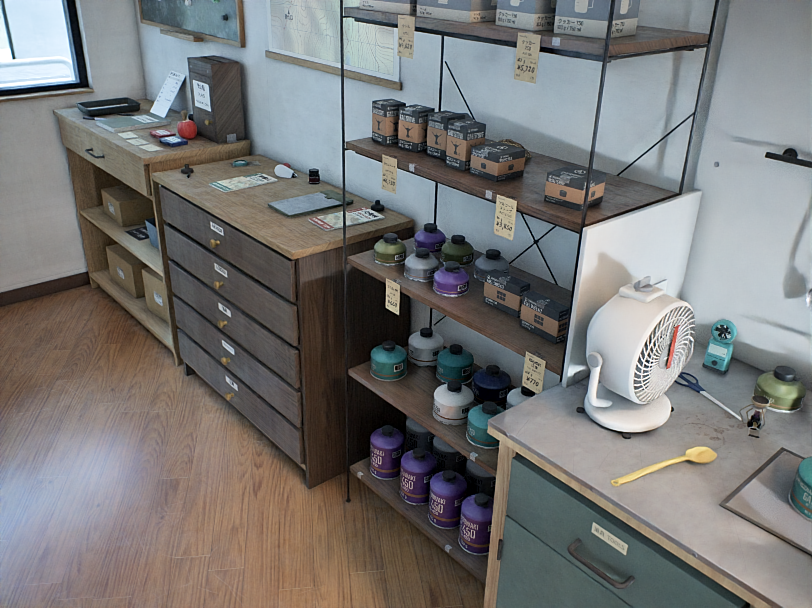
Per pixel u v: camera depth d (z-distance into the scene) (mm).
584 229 1370
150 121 3200
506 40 1438
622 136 1717
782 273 1508
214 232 2474
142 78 3690
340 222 2299
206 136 3018
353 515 2398
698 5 1501
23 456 2626
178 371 3146
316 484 2517
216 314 2650
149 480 2527
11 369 3132
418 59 2162
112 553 2232
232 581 2146
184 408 2907
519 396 1983
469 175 1685
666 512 1198
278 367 2384
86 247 3742
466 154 1696
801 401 1455
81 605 2060
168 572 2171
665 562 1187
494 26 1491
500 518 1512
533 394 1977
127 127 3111
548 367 1593
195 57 2962
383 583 2152
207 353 2836
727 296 1613
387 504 2447
